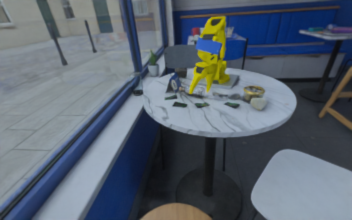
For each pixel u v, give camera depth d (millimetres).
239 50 1395
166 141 1573
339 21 2506
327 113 1811
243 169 1252
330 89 2296
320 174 656
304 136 1521
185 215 554
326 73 1989
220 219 943
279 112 525
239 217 968
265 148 1422
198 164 1317
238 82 754
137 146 1045
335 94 1581
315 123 1674
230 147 1456
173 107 592
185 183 1151
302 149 1388
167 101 635
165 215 558
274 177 662
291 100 586
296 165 699
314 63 2362
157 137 1512
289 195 593
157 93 703
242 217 967
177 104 594
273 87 686
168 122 515
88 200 518
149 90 735
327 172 661
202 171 1229
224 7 2547
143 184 1124
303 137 1511
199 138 1582
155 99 655
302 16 2452
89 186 559
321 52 2261
